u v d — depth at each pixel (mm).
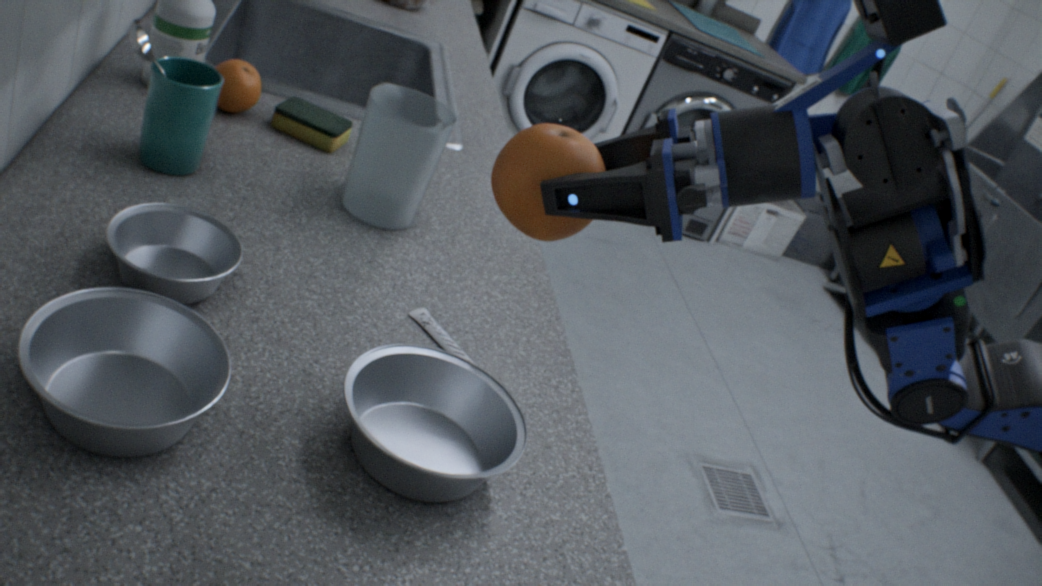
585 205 461
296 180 998
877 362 3562
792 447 2710
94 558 492
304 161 1047
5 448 528
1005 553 2649
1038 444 614
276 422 659
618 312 3027
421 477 618
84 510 518
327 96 1690
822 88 450
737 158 457
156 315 645
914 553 2455
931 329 519
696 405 2703
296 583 541
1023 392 584
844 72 444
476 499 674
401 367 721
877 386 3358
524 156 482
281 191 963
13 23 704
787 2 3966
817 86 450
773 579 2124
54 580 467
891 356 545
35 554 475
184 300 724
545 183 464
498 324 905
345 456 658
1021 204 3773
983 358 607
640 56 3373
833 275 4130
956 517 2728
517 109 3386
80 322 615
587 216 454
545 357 887
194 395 635
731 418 2717
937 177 487
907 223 488
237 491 586
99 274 718
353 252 914
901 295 521
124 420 592
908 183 450
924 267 496
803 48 4022
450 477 608
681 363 2894
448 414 741
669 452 2432
